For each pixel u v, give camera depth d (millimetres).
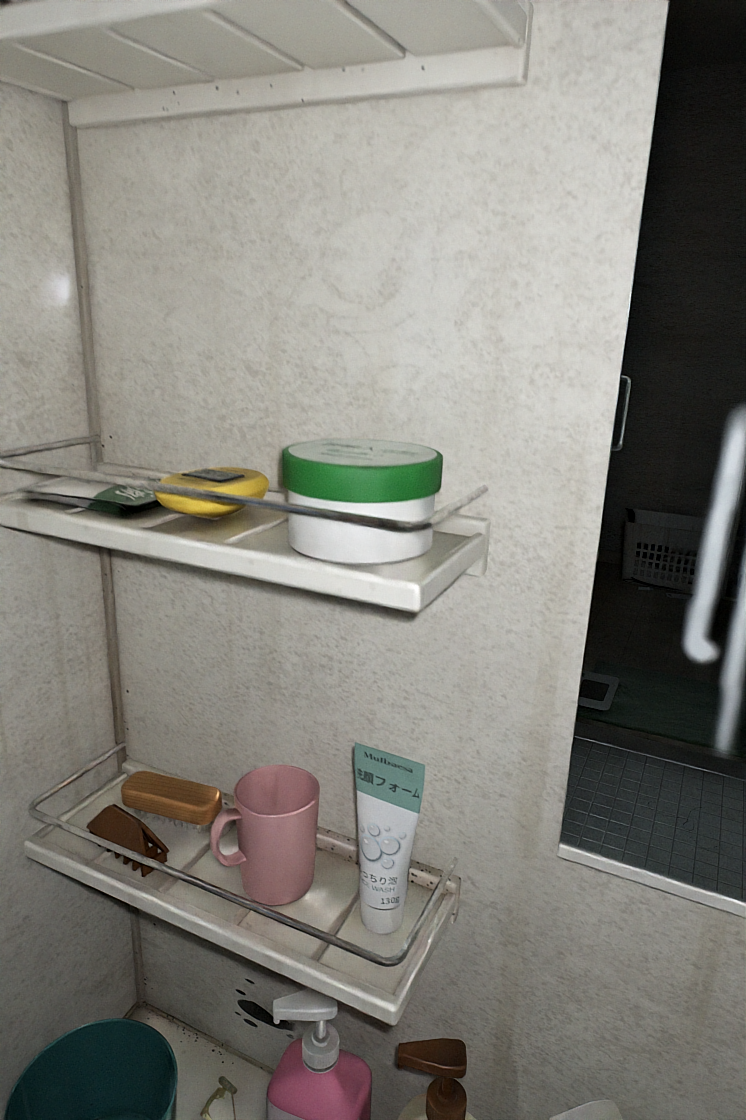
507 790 583
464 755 592
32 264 589
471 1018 661
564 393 485
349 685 624
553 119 446
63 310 623
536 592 529
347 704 630
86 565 691
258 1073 796
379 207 506
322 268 536
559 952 601
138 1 397
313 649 630
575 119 441
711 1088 572
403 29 414
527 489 512
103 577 708
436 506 546
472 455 523
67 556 669
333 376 555
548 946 604
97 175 601
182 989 838
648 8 411
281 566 454
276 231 544
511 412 503
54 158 592
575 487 498
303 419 576
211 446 622
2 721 634
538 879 592
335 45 442
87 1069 728
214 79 520
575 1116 551
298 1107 653
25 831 677
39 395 615
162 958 839
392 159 494
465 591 553
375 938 573
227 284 574
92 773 743
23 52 472
